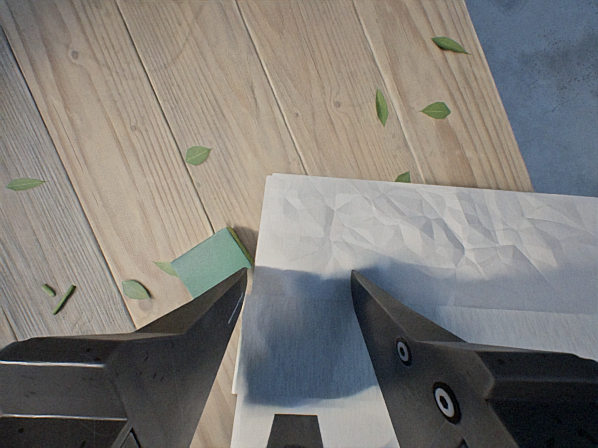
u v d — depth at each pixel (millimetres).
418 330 72
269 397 101
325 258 128
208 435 293
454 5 294
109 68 279
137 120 282
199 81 284
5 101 276
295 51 287
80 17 277
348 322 115
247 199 289
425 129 296
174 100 283
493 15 1210
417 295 122
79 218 282
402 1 291
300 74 288
